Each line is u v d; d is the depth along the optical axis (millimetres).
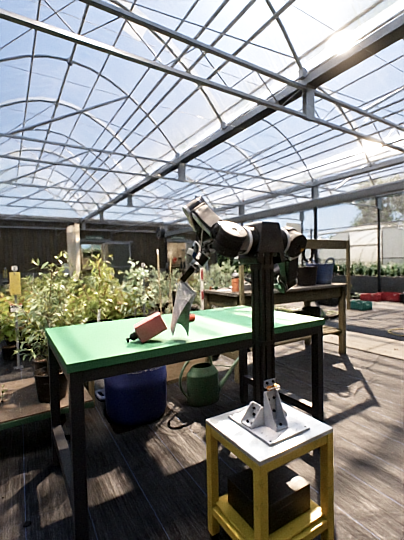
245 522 1140
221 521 1177
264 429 1142
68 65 5042
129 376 2111
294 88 3597
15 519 1373
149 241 15523
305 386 2737
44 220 12929
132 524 1329
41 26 2092
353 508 1384
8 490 1553
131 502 1452
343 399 2464
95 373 1159
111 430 2091
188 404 2424
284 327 1656
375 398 2468
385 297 8235
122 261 14822
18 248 12569
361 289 10458
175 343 1343
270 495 1132
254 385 1214
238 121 4474
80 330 1667
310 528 1123
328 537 1158
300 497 1162
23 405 1958
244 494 1142
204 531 1286
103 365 1164
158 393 2209
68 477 1302
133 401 2119
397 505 1395
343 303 3639
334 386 2722
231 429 1167
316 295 3419
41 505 1450
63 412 1924
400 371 3046
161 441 1944
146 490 1527
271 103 3207
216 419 1244
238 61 2983
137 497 1482
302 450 1077
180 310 1342
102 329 1678
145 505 1432
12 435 2062
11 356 3760
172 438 1974
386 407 2314
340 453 1779
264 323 1166
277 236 1158
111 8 2334
